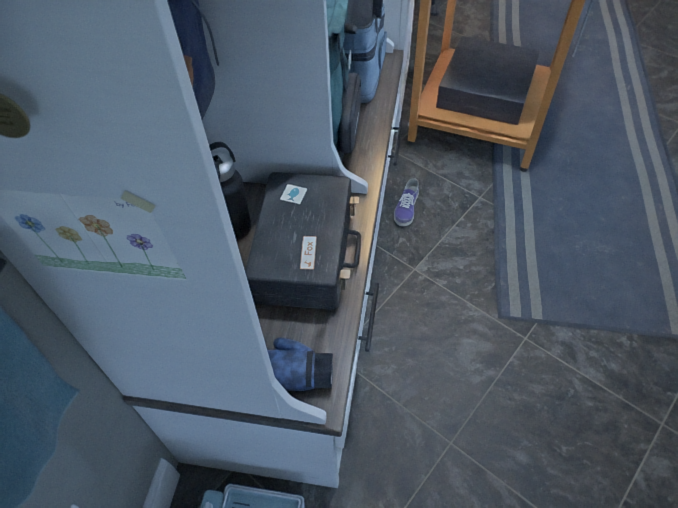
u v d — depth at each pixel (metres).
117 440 1.196
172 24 0.472
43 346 0.910
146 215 0.664
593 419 1.597
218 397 1.110
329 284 1.215
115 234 0.707
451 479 1.512
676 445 1.550
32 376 0.767
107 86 0.517
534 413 1.611
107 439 1.153
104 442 1.142
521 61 2.155
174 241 0.700
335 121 1.401
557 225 2.004
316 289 1.230
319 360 1.169
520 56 2.173
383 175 1.557
